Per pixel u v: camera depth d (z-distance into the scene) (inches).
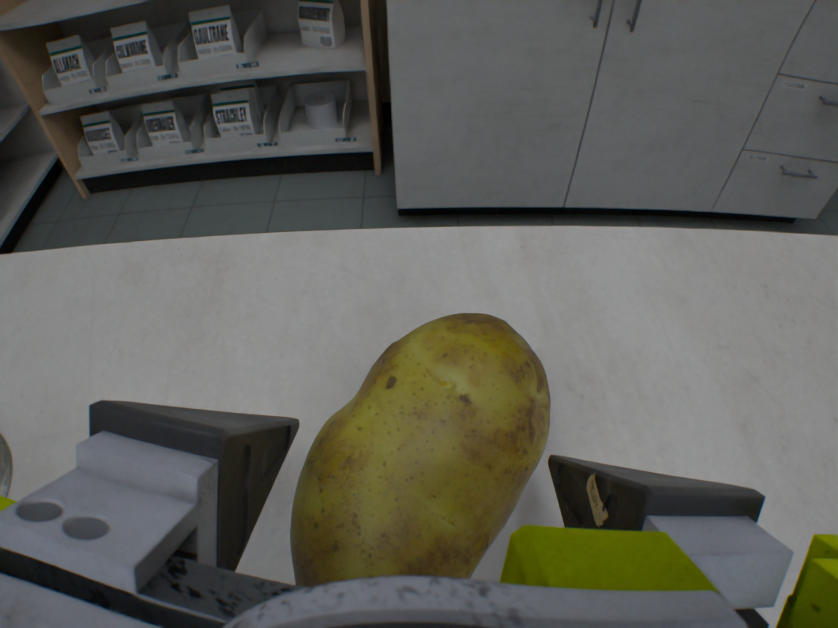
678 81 41.64
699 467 6.09
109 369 7.08
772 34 36.18
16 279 8.27
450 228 8.79
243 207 62.29
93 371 7.05
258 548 5.59
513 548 2.14
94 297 7.95
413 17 37.49
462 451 4.55
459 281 8.07
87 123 58.23
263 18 56.44
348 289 7.98
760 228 60.34
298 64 52.81
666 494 2.90
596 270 8.20
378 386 4.96
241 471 3.45
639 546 2.07
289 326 7.56
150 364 7.14
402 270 8.21
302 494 4.53
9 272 8.39
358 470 4.40
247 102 58.69
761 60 38.54
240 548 3.53
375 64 56.67
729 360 7.10
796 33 35.80
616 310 7.70
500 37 39.05
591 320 7.59
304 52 54.79
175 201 63.59
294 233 8.76
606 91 43.20
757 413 6.52
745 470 6.01
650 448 6.31
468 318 5.52
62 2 45.09
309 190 63.95
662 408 6.66
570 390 6.87
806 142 46.02
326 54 54.16
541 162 50.53
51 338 7.42
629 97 43.59
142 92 52.18
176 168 63.78
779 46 37.06
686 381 6.90
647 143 48.07
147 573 1.97
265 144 61.54
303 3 51.74
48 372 7.01
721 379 6.90
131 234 60.01
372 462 4.43
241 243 8.64
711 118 44.83
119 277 8.22
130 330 7.52
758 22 35.42
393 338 7.42
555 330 7.48
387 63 64.73
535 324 7.55
